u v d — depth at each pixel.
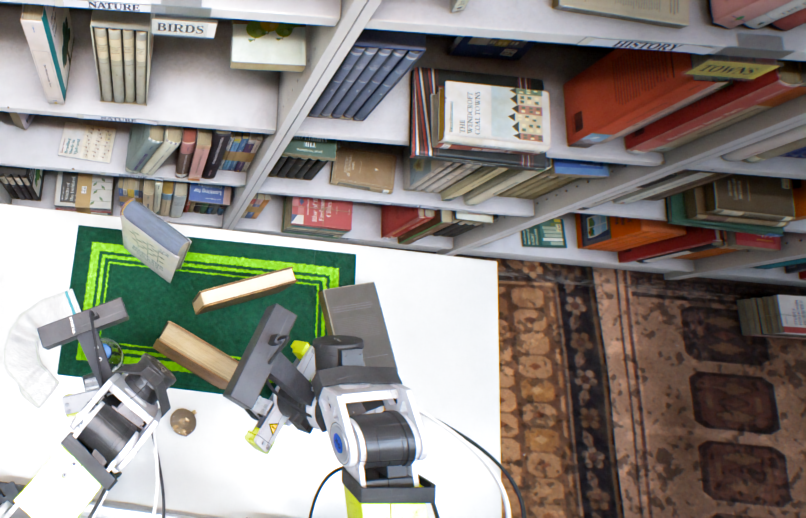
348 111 0.965
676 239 1.403
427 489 0.459
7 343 0.941
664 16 0.650
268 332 0.529
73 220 0.989
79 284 0.959
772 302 1.534
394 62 0.807
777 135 0.867
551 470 1.542
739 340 1.605
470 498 0.867
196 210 1.612
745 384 1.577
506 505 0.488
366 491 0.464
